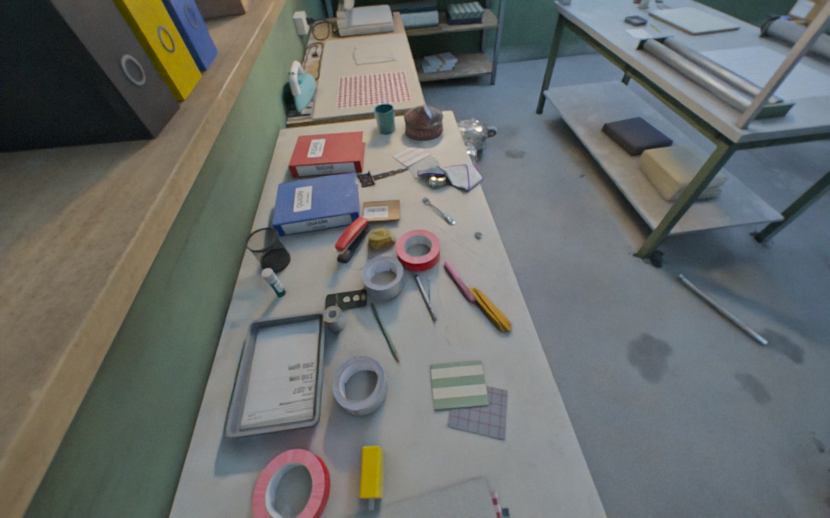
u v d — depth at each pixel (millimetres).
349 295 815
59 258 240
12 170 317
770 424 1373
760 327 1644
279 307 811
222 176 877
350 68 1780
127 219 263
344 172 1141
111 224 261
